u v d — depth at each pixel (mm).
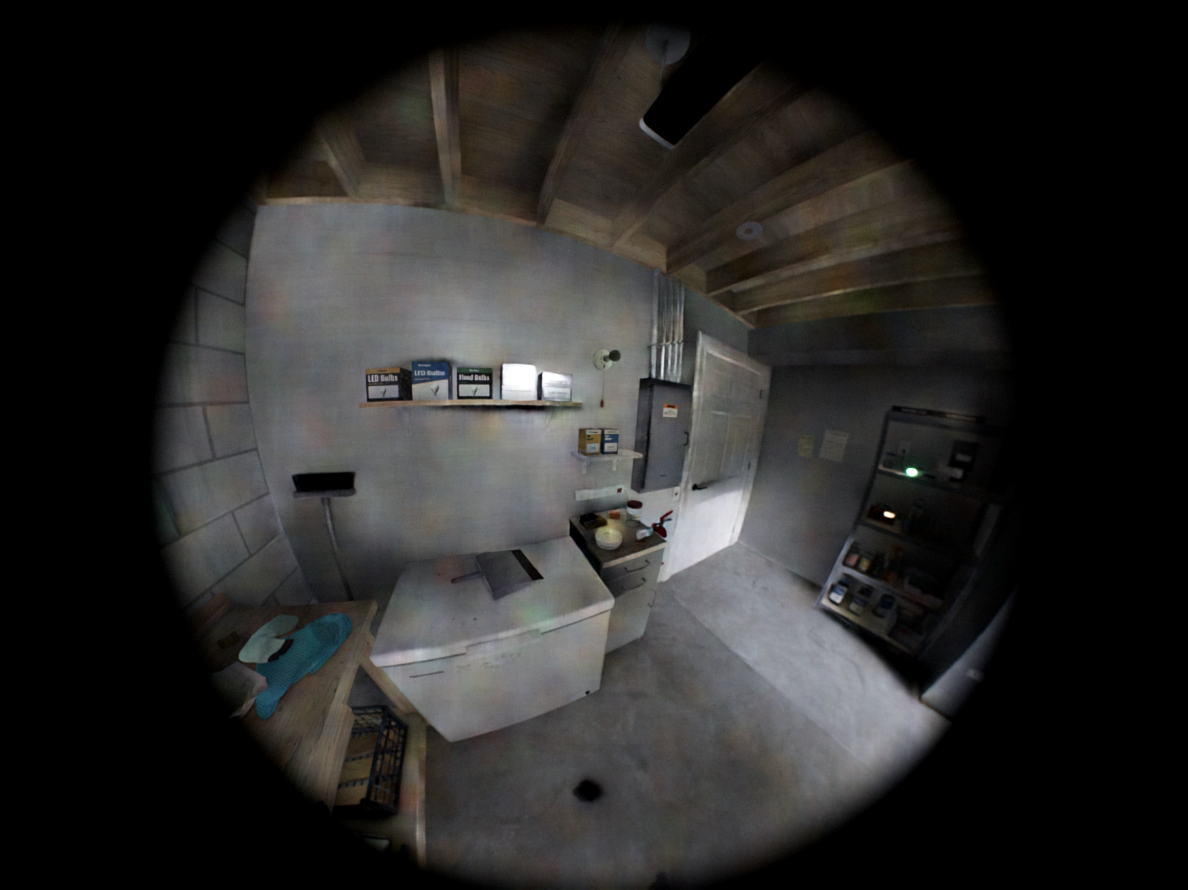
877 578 980
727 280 1124
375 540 793
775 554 2033
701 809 392
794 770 434
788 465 1925
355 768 300
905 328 679
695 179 578
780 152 362
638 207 696
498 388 923
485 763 546
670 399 1236
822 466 1620
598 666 851
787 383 1855
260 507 467
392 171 422
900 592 808
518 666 630
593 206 798
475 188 591
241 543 364
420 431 811
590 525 1131
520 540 1145
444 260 672
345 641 366
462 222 647
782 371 1882
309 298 464
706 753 604
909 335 669
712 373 1535
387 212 499
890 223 359
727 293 1389
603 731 743
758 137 340
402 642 458
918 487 925
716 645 1200
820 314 1157
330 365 575
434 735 602
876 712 506
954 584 631
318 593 671
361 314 586
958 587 604
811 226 621
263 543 455
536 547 1032
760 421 2042
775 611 1401
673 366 1343
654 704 871
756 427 2040
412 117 274
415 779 358
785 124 267
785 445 1943
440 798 374
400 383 615
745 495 2242
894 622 827
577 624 700
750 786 431
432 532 919
